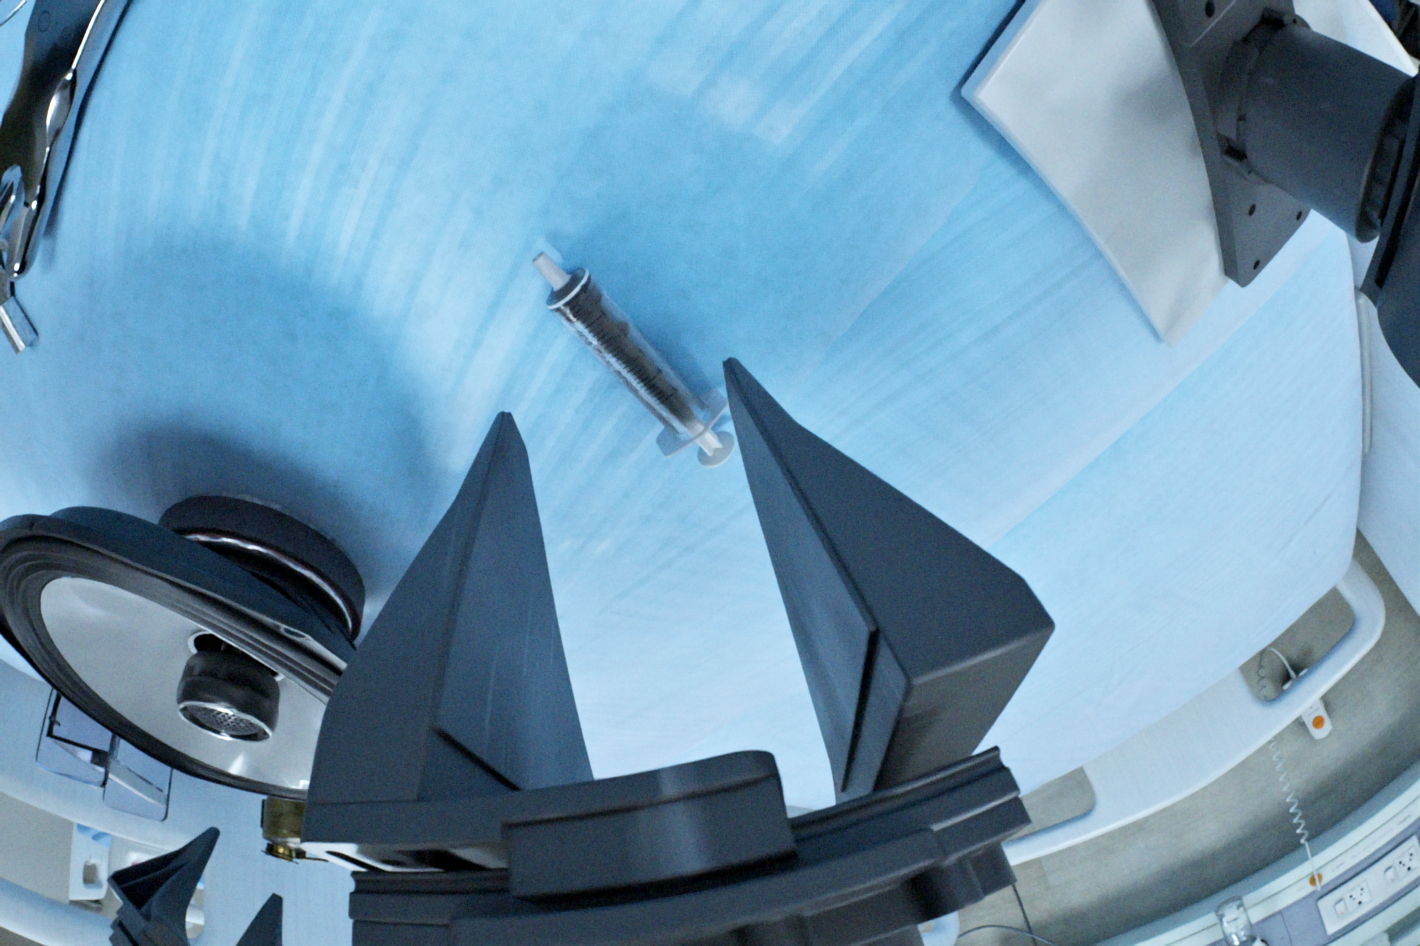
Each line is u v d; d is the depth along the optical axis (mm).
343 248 106
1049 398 228
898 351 186
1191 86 106
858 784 89
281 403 129
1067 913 797
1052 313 186
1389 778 399
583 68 96
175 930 88
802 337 168
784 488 83
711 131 115
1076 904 793
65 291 71
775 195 131
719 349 164
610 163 116
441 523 80
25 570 53
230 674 126
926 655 55
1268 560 394
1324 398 267
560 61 94
